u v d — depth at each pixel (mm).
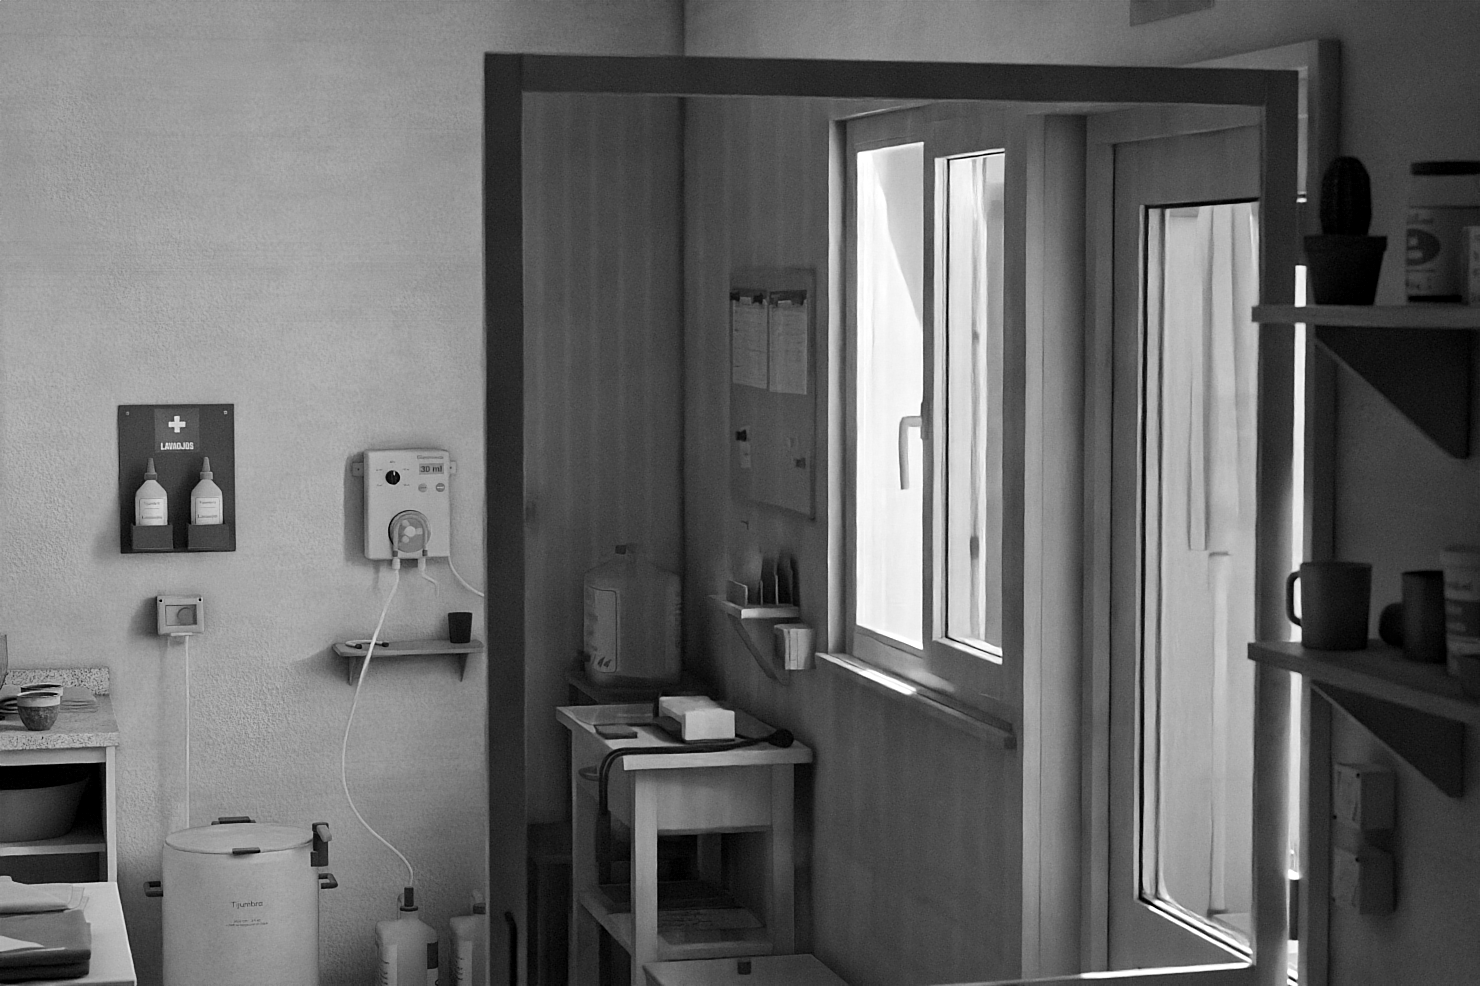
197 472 6809
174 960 6506
